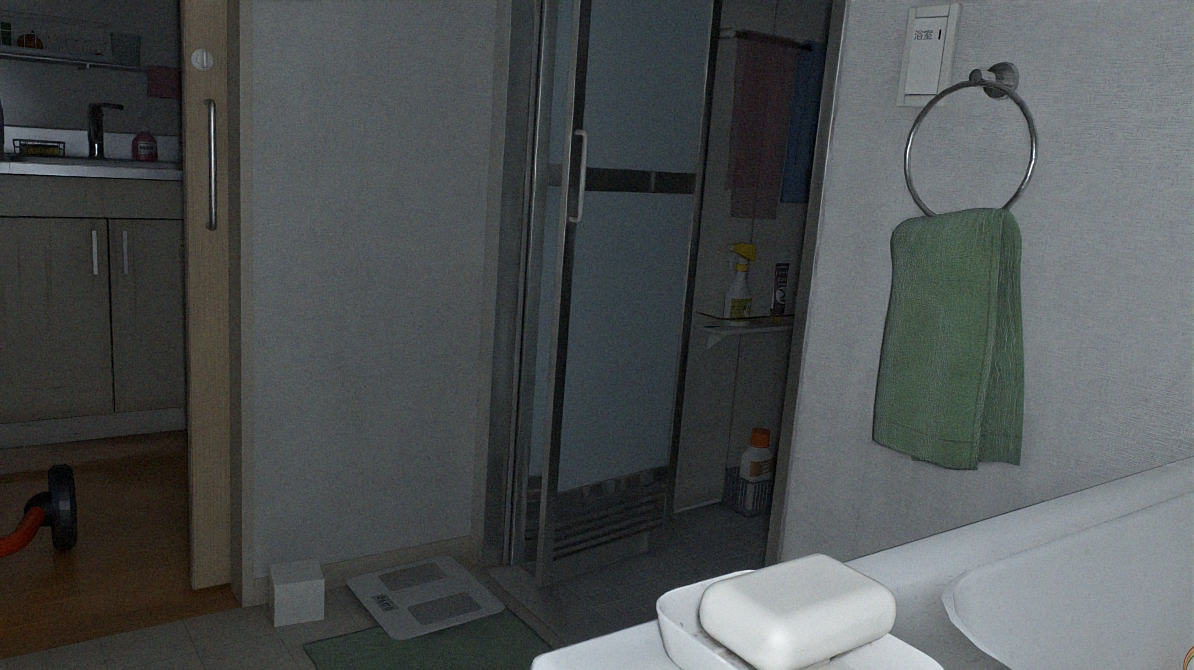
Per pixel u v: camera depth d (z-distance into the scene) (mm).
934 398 1056
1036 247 1016
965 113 1078
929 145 1120
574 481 2095
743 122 2333
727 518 2595
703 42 2091
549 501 2042
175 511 2363
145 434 2915
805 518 1321
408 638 1807
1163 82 901
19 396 2655
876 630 388
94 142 3043
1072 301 987
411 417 2061
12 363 2628
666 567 2258
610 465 2167
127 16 3105
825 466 1285
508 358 2083
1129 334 940
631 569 2232
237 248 1781
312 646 1781
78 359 2724
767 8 2418
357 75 1830
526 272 2048
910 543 569
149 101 3197
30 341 2642
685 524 2530
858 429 1234
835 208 1245
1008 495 1060
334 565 2019
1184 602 694
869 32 1183
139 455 2732
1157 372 920
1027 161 1019
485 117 2011
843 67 1220
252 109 1721
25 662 1674
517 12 1916
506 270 2032
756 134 2490
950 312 1037
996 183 1051
